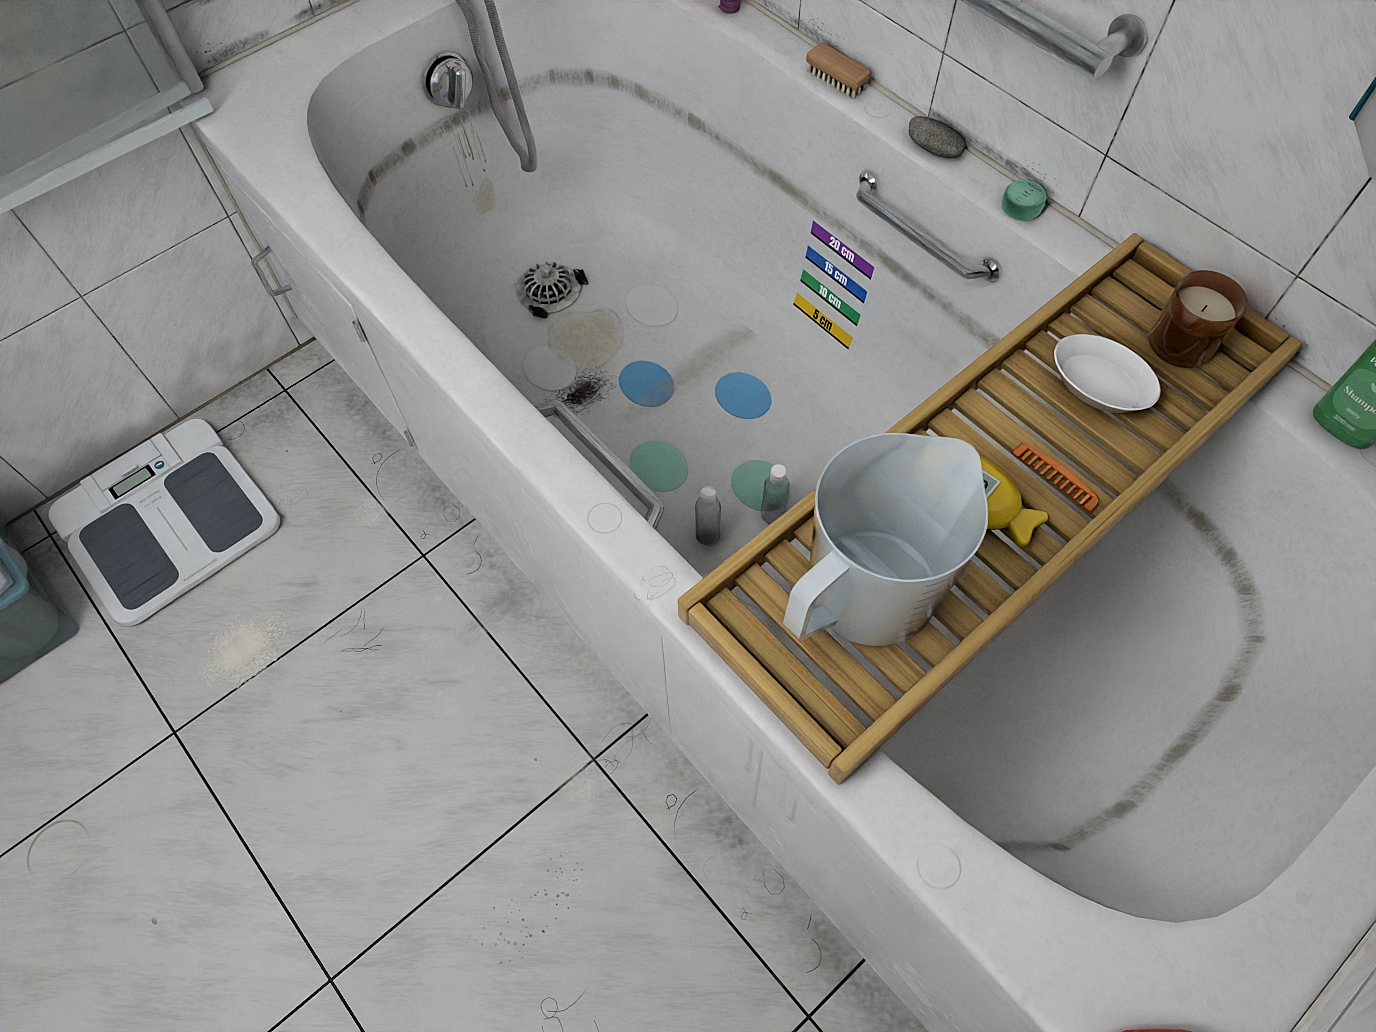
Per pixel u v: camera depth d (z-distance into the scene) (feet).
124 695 5.117
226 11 4.556
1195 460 3.991
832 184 4.793
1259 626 3.831
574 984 4.419
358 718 5.034
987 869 2.876
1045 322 3.692
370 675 5.144
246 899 4.620
